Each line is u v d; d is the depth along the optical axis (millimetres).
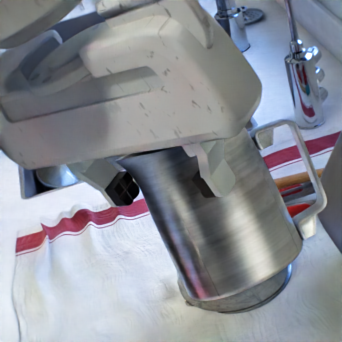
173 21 441
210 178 509
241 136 552
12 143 573
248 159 549
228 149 541
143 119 487
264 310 1038
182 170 536
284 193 1215
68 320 1109
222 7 1674
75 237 1270
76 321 1103
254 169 550
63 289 1166
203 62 442
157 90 464
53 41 535
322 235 1139
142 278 1150
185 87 451
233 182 523
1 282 1220
